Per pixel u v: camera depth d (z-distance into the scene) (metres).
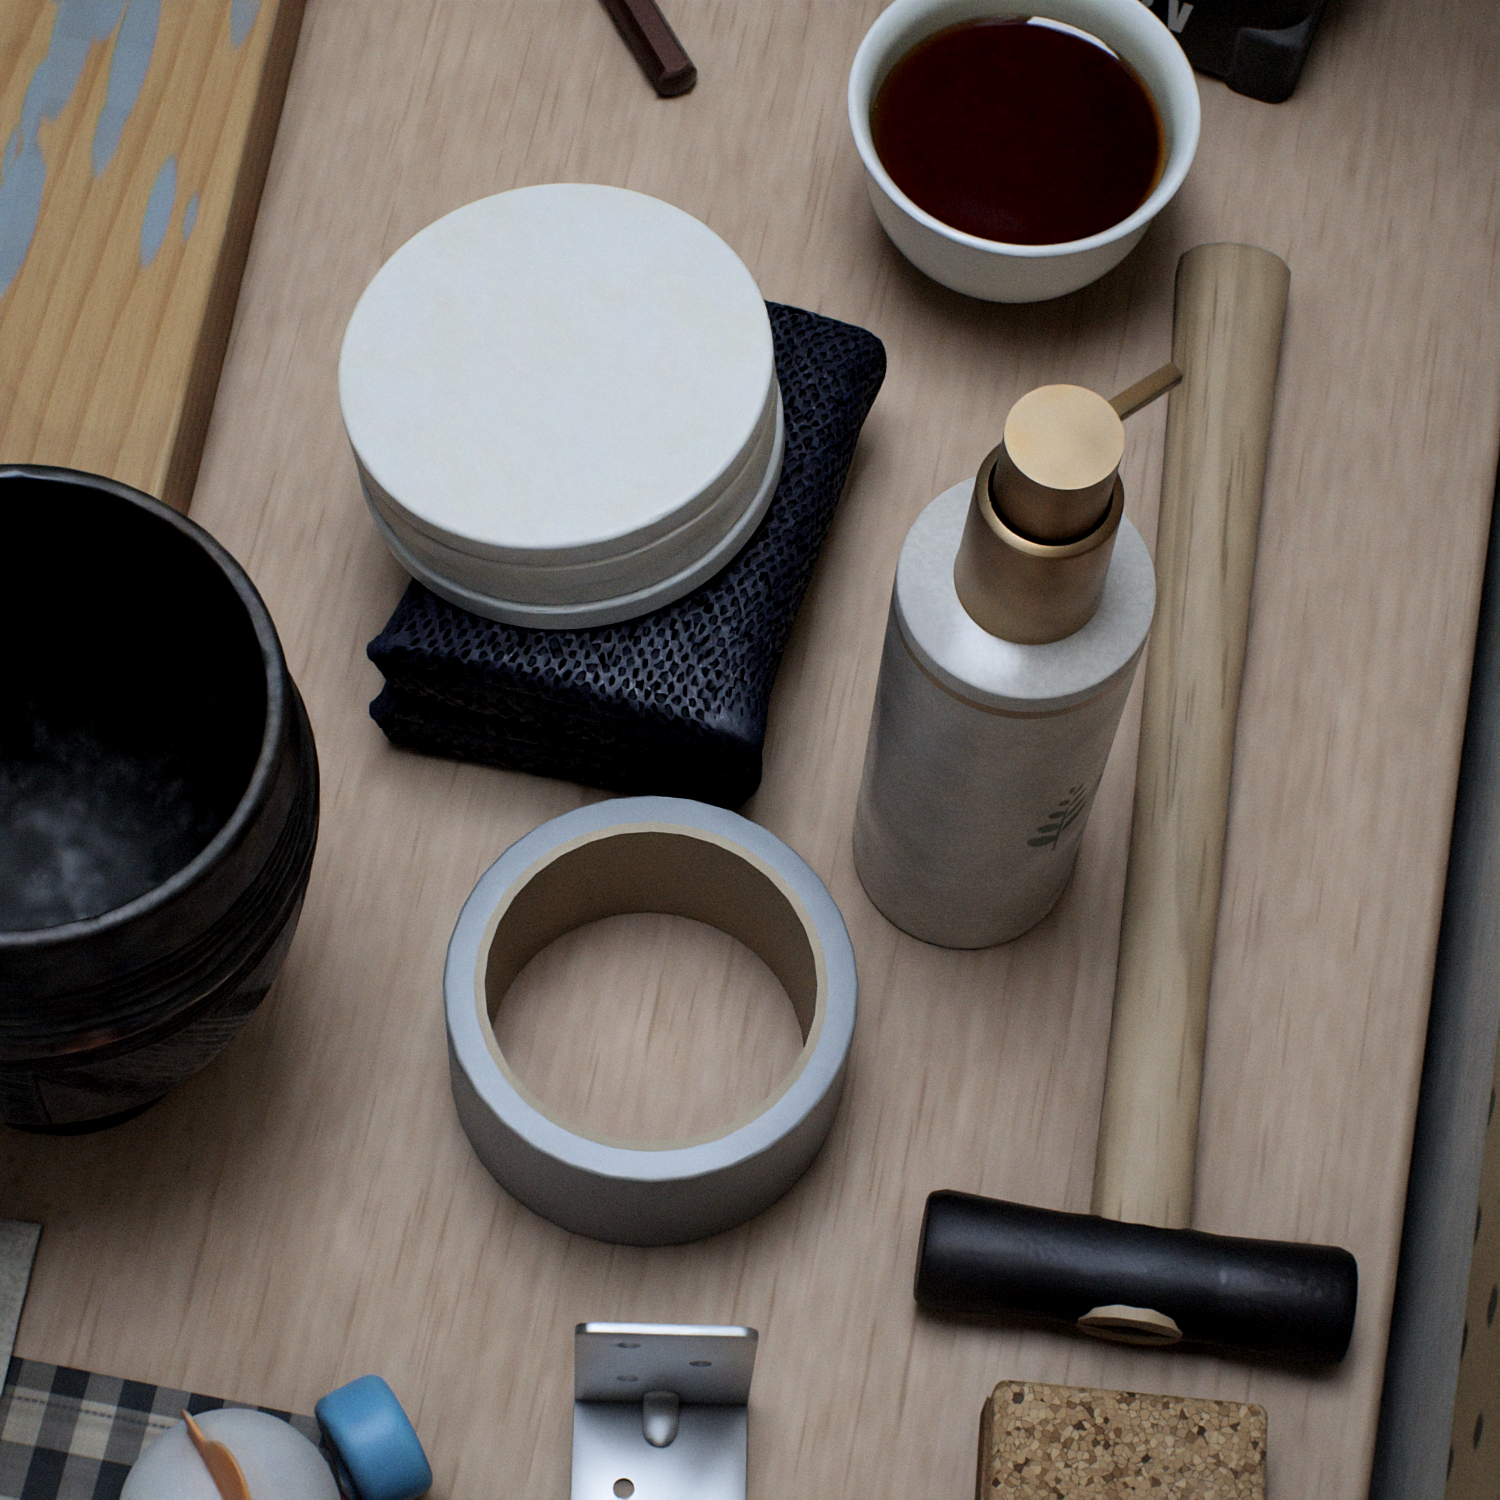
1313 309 0.985
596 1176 0.827
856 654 0.937
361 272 0.978
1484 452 0.969
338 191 0.988
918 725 0.806
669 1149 0.828
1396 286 0.989
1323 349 0.980
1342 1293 0.845
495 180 0.991
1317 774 0.929
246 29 0.962
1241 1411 0.830
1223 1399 0.861
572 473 0.843
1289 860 0.919
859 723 0.929
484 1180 0.876
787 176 0.996
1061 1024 0.898
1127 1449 0.826
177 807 0.845
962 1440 0.855
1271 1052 0.897
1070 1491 0.821
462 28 1.011
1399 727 0.935
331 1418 0.821
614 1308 0.864
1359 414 0.972
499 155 0.995
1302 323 0.983
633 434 0.846
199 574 0.786
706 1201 0.845
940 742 0.805
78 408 0.914
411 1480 0.822
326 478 0.952
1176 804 0.900
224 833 0.744
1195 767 0.904
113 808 0.849
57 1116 0.796
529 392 0.854
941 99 0.955
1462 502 0.963
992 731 0.789
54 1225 0.867
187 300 0.928
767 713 0.875
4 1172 0.872
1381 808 0.925
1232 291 0.961
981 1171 0.882
